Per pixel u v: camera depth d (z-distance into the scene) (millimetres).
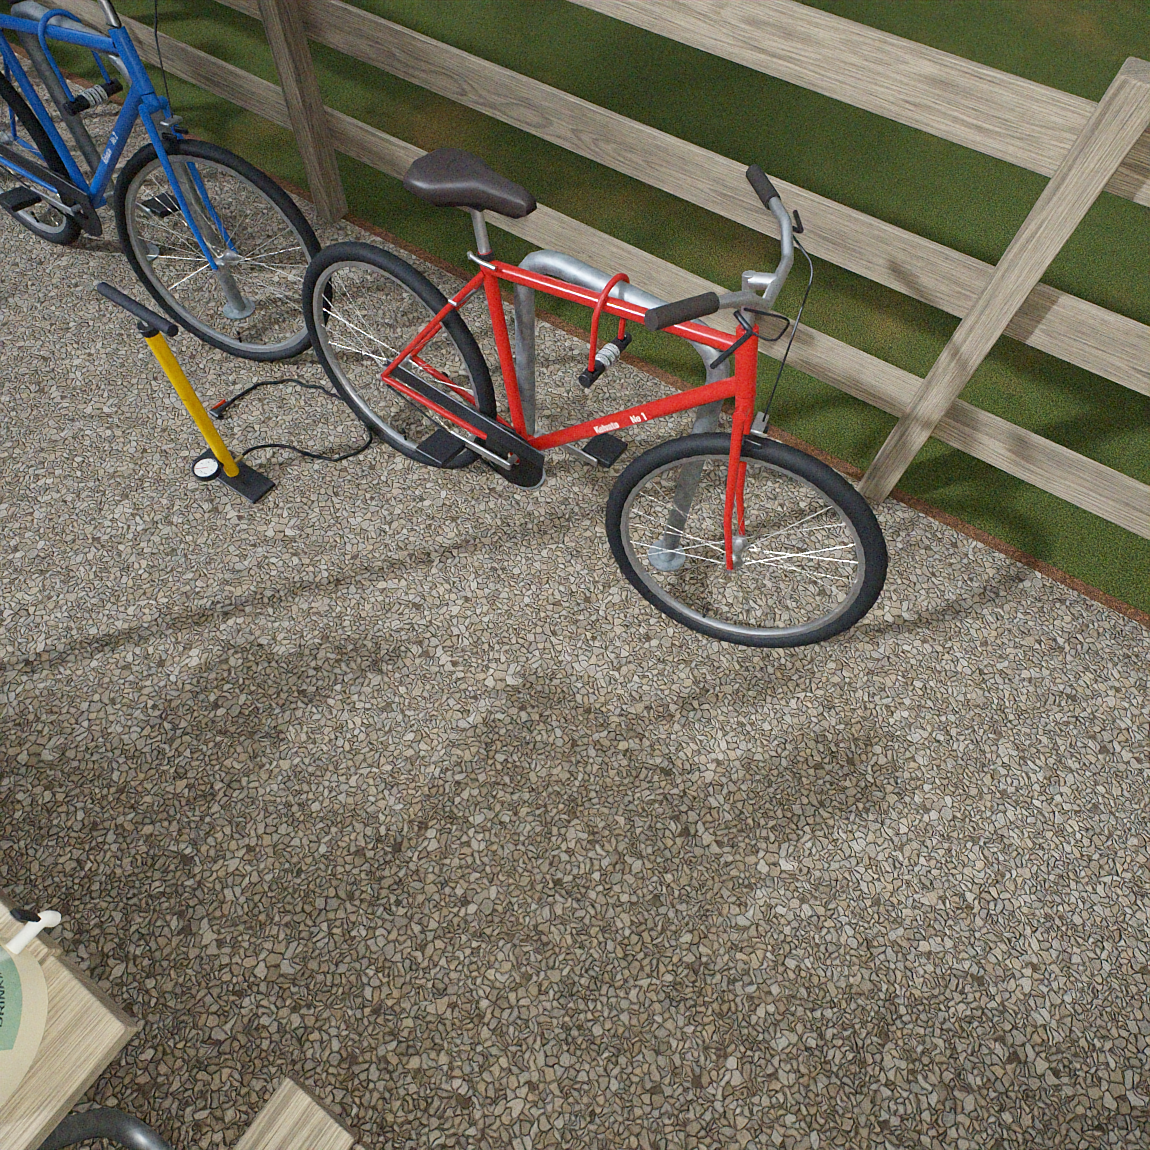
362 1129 1397
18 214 2648
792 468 1459
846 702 1889
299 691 1838
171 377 1802
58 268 2601
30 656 1854
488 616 1970
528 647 1928
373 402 2343
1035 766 1824
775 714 1863
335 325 2516
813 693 1897
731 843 1697
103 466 2167
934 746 1839
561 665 1906
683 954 1574
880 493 2193
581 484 2212
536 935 1581
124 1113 1337
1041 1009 1551
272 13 2206
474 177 1395
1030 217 1449
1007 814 1759
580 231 2246
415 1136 1395
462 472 2215
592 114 1937
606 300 1432
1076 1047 1519
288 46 2277
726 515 1567
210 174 2925
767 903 1634
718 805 1740
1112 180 1405
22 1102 806
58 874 1600
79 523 2062
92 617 1916
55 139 2203
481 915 1596
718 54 1650
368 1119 1405
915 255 1720
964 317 1672
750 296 1111
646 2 1658
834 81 1556
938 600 2058
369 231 2790
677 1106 1437
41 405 2276
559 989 1531
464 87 2109
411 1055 1461
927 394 1863
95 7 2826
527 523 2130
